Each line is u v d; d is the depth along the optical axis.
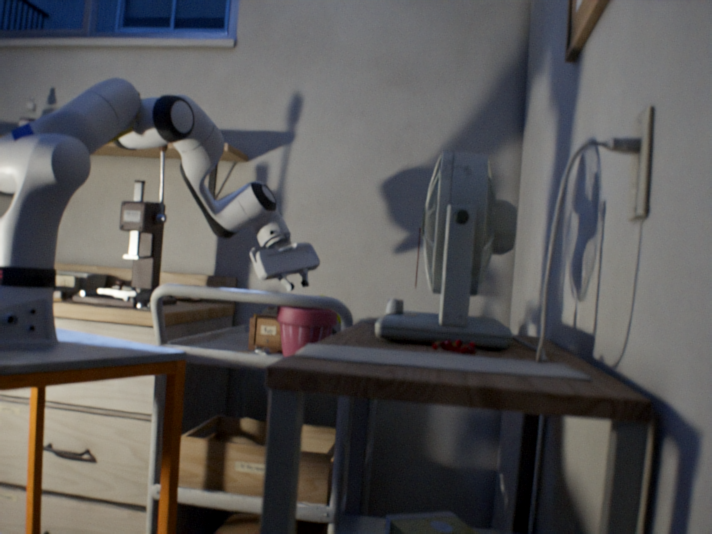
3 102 2.450
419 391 0.646
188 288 1.461
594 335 0.947
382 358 0.774
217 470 1.602
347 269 2.276
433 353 0.890
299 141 2.300
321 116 2.291
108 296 1.894
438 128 2.239
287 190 2.304
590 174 1.060
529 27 2.201
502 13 2.213
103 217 2.392
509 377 0.711
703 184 0.564
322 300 1.422
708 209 0.549
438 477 2.232
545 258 1.496
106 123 1.352
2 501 1.792
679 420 0.577
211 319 2.094
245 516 1.860
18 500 1.785
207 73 2.344
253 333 1.754
